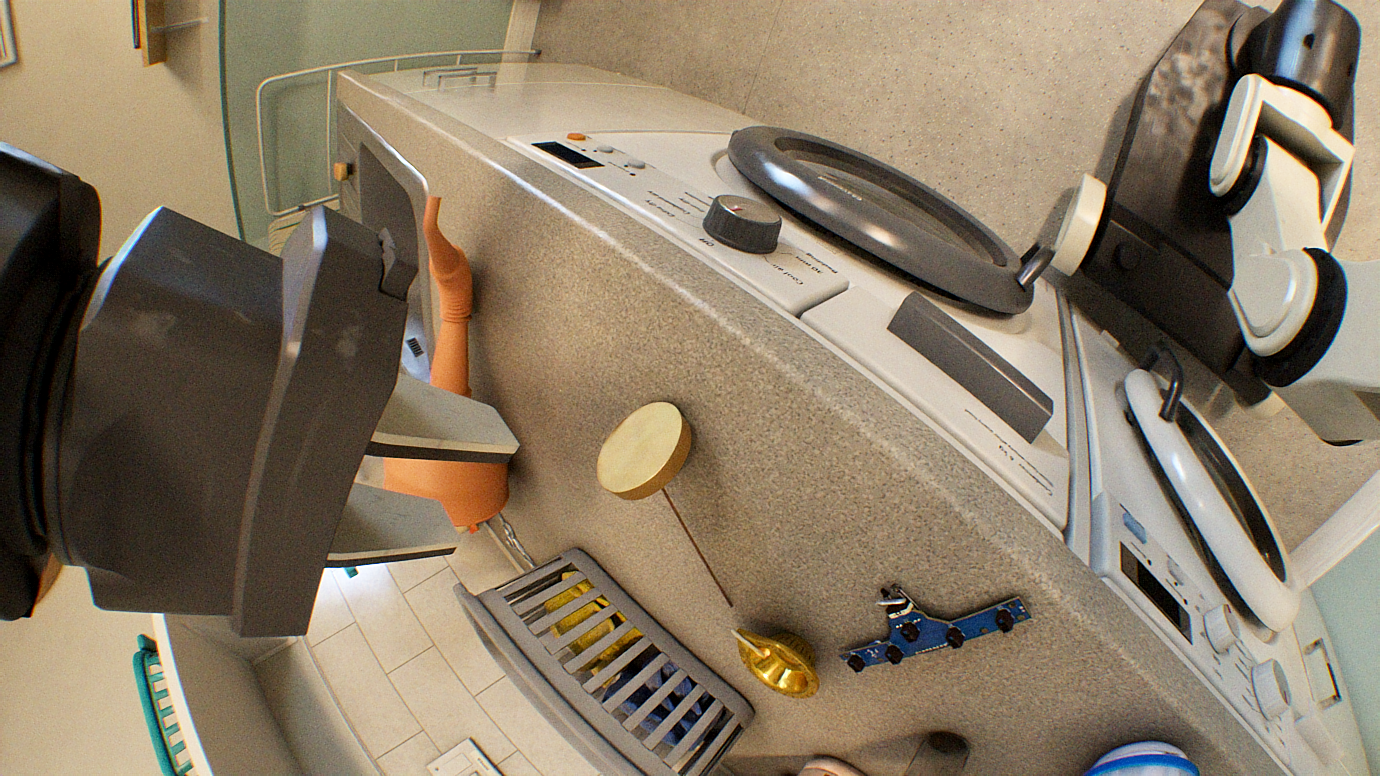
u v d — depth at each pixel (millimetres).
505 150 342
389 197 729
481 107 531
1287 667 141
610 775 405
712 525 296
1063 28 509
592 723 312
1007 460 237
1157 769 94
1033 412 254
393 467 388
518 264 335
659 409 270
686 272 253
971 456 233
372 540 109
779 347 224
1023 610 163
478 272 389
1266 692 107
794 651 258
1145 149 428
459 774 407
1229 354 409
